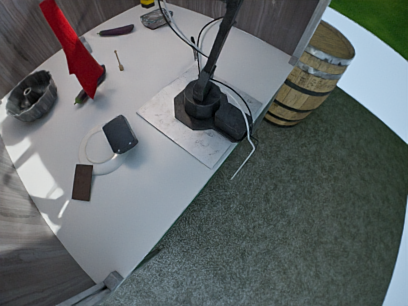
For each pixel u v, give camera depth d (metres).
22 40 0.599
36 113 0.570
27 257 0.282
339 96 1.947
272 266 1.183
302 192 1.428
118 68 0.748
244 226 1.303
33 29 0.613
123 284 1.076
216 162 0.581
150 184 0.550
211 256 1.205
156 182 0.554
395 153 1.670
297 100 1.255
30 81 0.630
